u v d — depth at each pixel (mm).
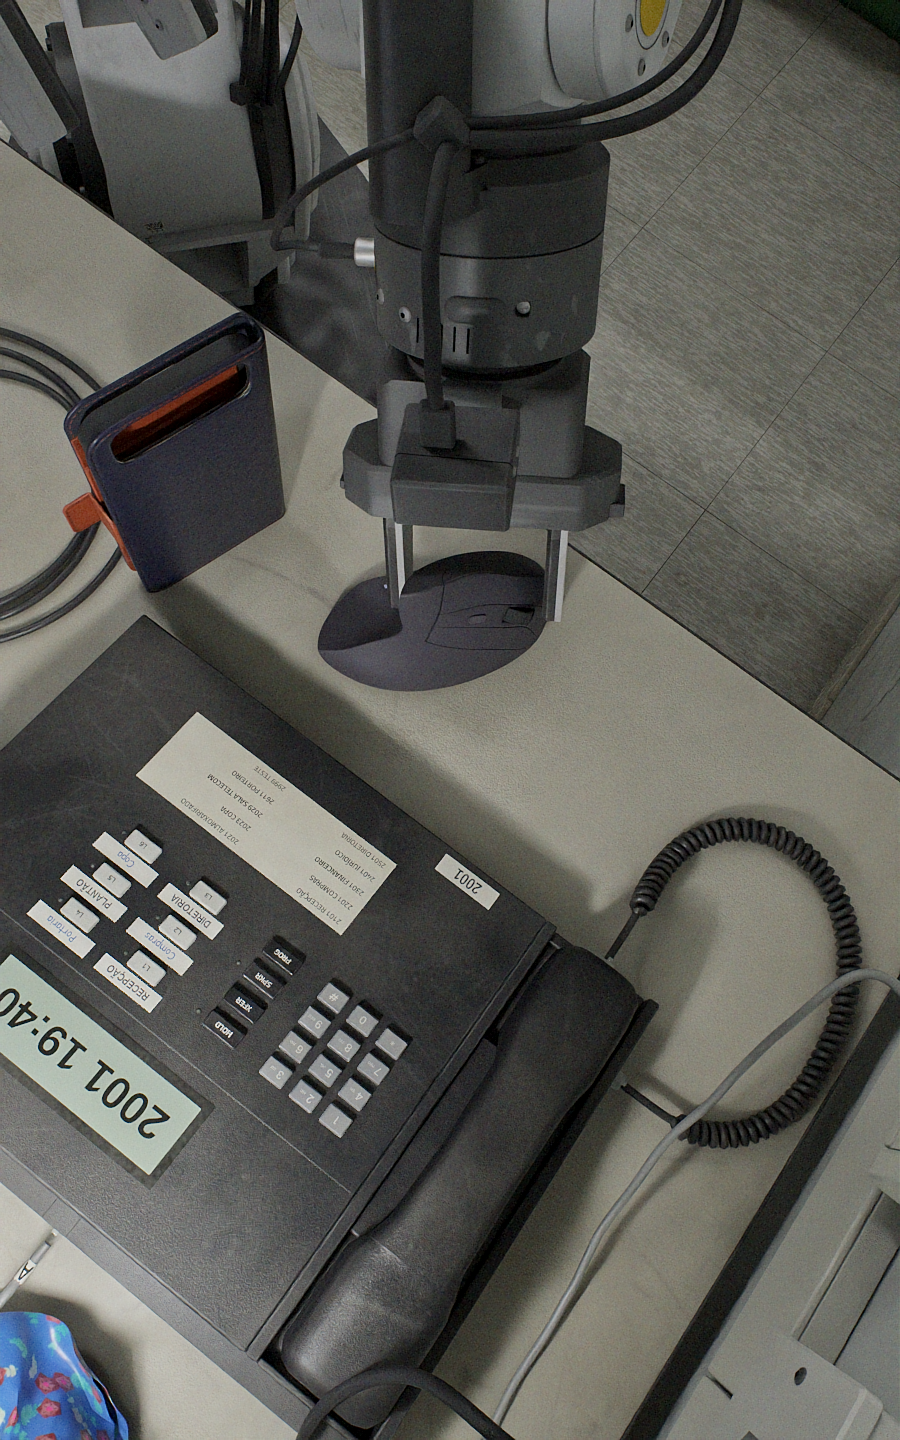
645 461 1461
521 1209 466
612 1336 495
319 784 525
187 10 276
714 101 1643
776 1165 521
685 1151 520
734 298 1546
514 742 569
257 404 480
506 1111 453
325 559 589
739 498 1457
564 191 401
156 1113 456
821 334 1541
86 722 517
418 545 596
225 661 568
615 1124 520
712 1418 432
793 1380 366
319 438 609
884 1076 497
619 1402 488
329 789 525
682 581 1416
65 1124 449
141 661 534
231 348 444
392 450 481
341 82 1595
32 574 573
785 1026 420
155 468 470
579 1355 491
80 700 521
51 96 260
